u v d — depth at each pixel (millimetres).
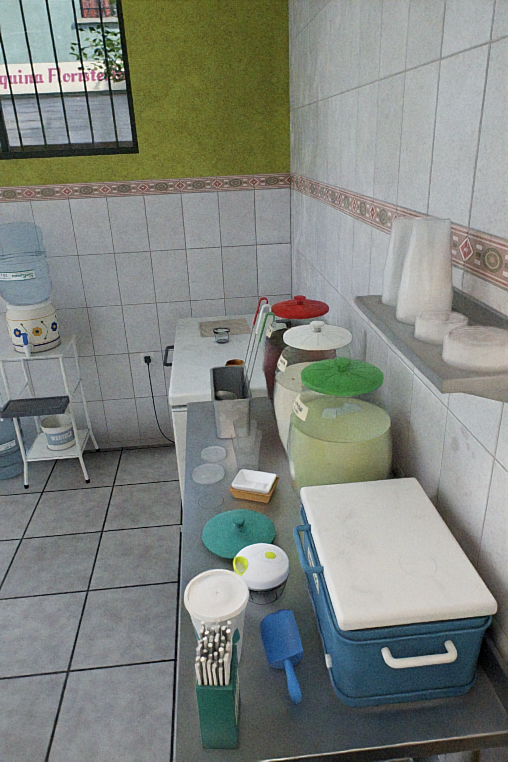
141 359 3297
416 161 1231
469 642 929
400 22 1264
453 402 1133
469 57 963
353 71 1659
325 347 1529
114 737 1794
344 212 1892
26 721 1856
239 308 3226
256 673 1054
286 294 3219
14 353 2897
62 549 2646
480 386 769
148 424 3477
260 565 1179
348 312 1934
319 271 2379
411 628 901
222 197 2967
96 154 2897
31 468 3332
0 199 2869
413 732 938
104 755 1742
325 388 1272
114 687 1959
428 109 1148
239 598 1008
